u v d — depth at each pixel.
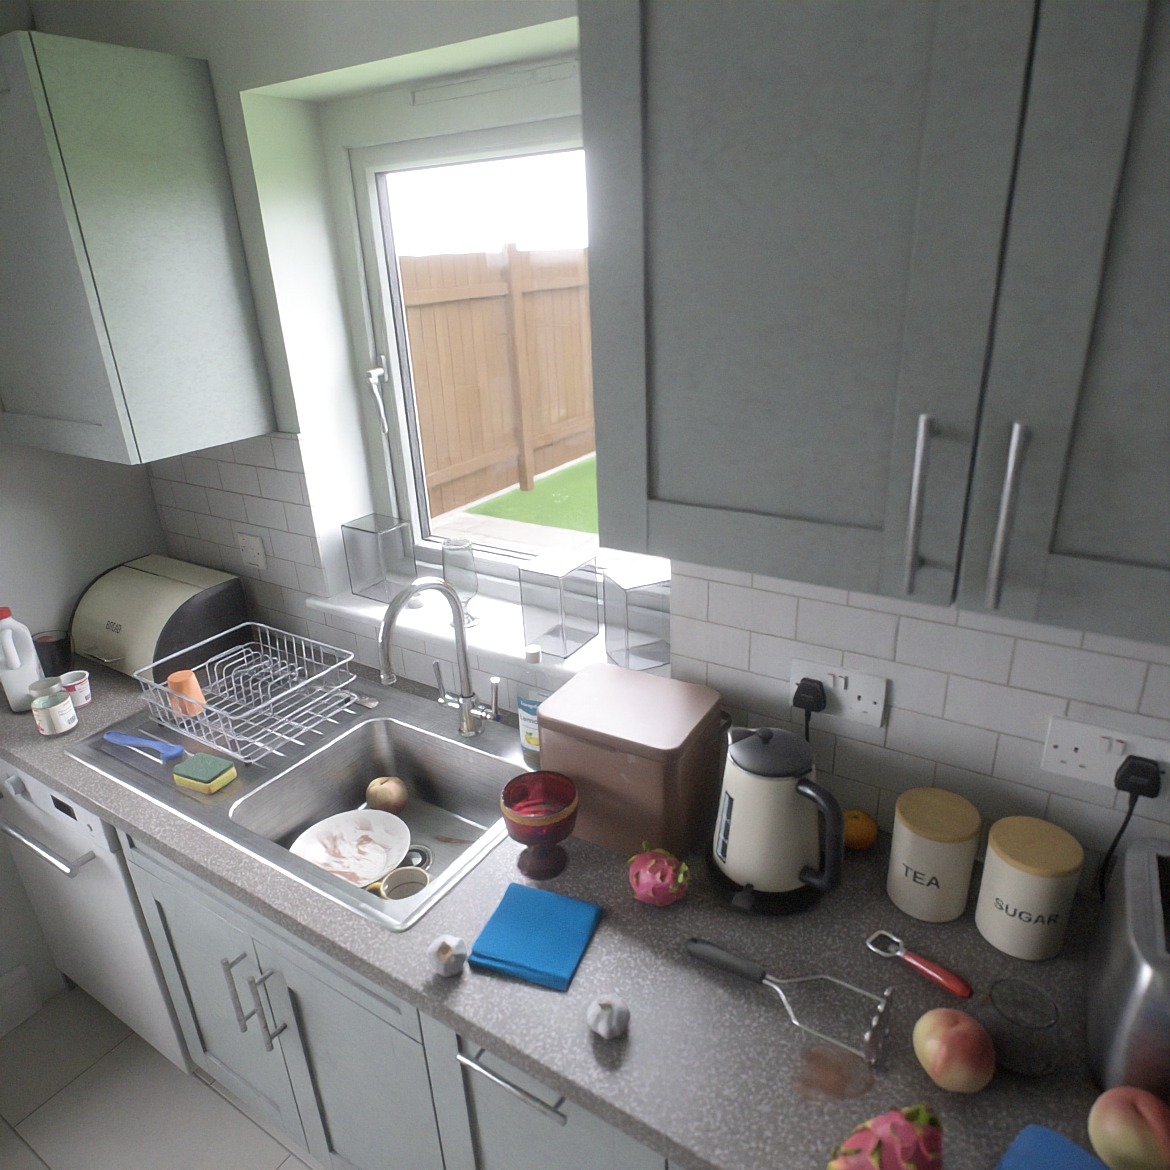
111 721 1.730
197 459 2.005
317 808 1.602
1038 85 0.622
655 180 0.816
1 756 1.678
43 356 1.598
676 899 1.188
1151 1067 0.835
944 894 1.105
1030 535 0.735
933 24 0.650
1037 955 1.055
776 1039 0.974
